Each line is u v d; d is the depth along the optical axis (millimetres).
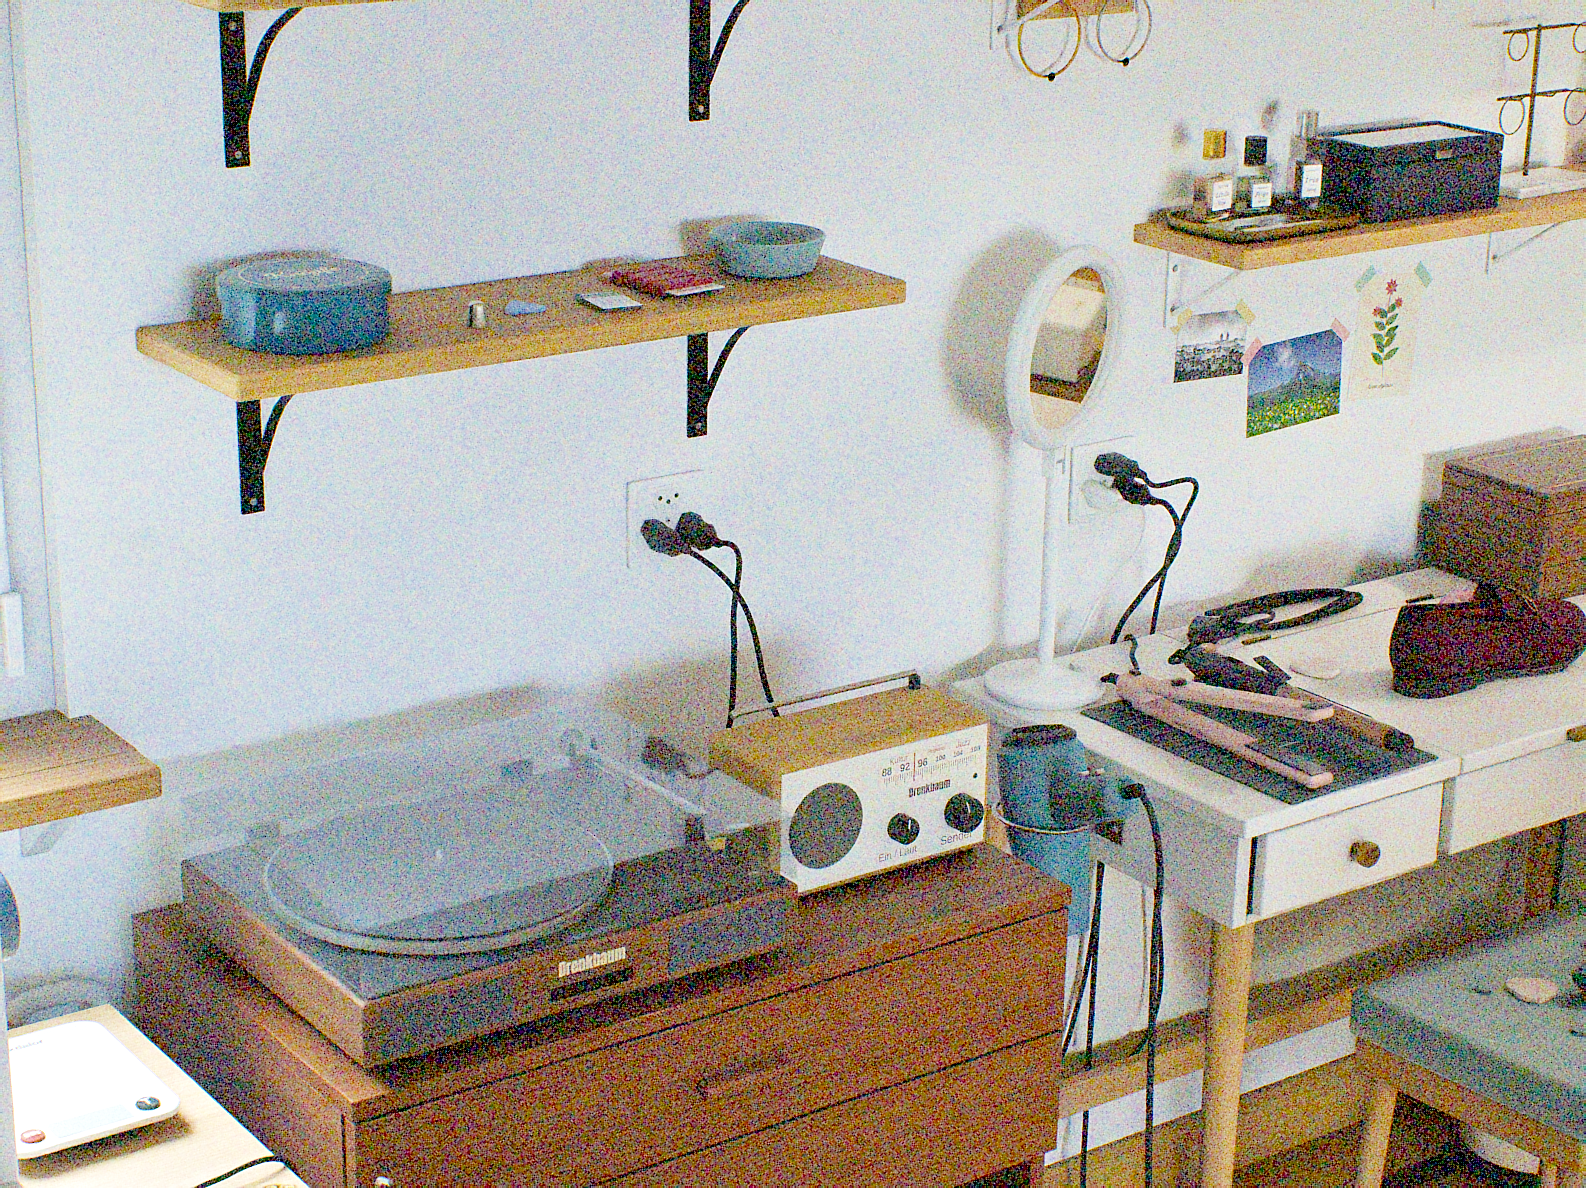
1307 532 3467
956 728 2731
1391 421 3500
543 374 2784
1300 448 3421
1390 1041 3094
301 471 2661
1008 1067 2742
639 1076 2481
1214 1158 2965
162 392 2560
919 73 2948
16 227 2467
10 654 2532
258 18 2518
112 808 2641
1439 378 3530
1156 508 3310
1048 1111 2791
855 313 2983
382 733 2787
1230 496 3374
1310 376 3396
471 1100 2383
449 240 2686
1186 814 2893
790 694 3069
